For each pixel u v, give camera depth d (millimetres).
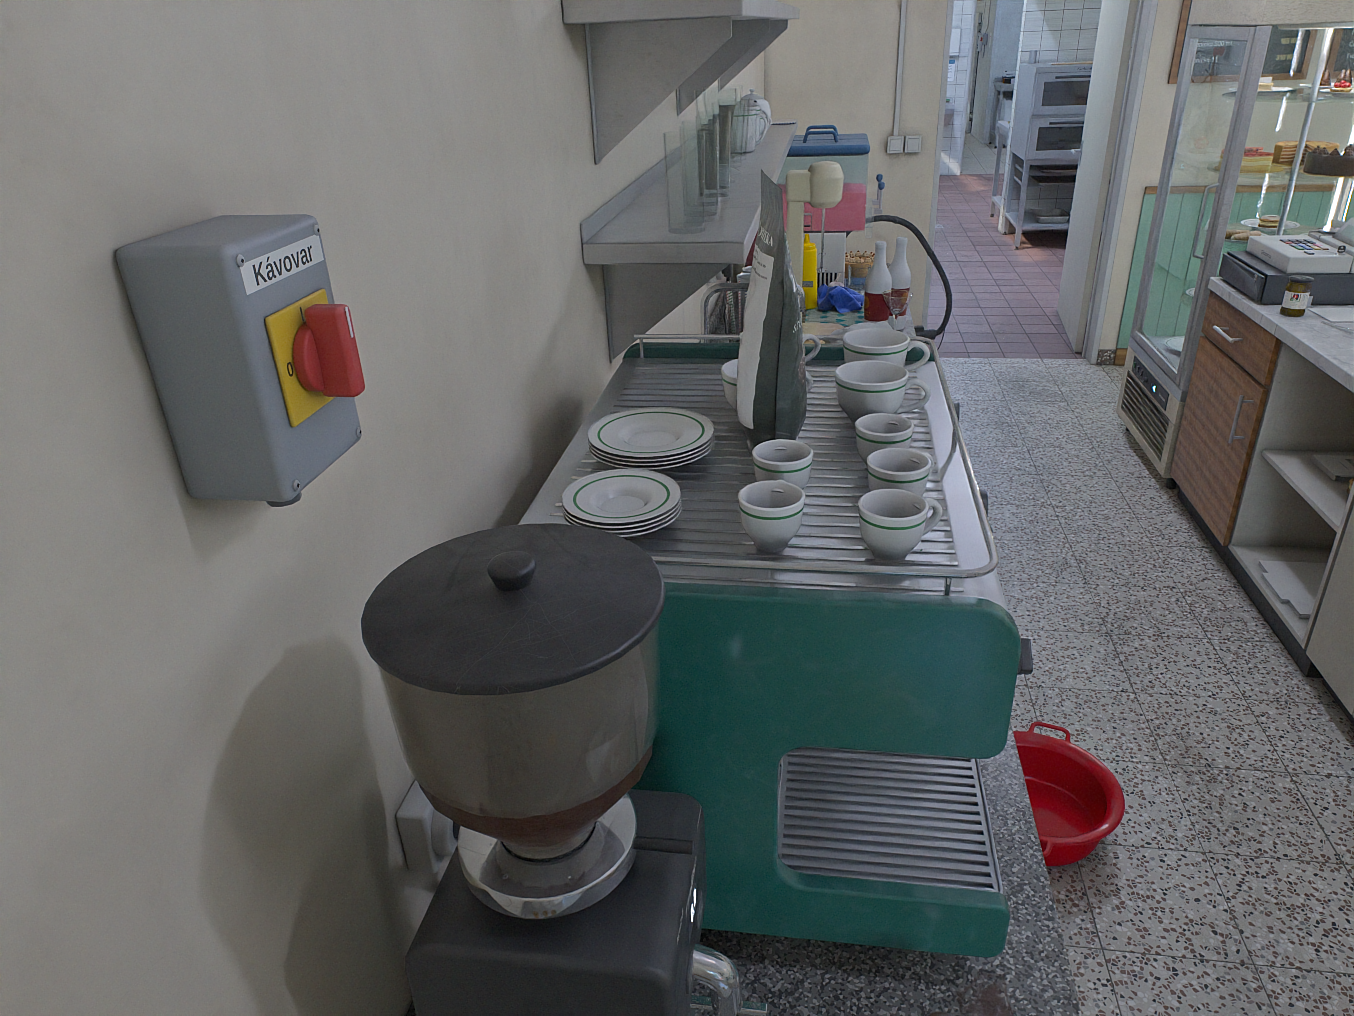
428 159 879
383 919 840
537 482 1248
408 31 829
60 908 477
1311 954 1966
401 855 873
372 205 775
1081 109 7338
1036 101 7359
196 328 506
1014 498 3868
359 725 784
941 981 965
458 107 944
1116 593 3210
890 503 870
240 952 630
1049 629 3037
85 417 482
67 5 462
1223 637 2963
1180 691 2737
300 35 663
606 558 629
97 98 483
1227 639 2953
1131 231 4946
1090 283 5291
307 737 704
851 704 812
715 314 3024
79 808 487
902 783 1070
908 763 1150
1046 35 7794
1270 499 3146
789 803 1049
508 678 518
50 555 463
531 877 647
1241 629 2997
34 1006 463
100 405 492
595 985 631
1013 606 3163
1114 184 4959
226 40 583
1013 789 1199
